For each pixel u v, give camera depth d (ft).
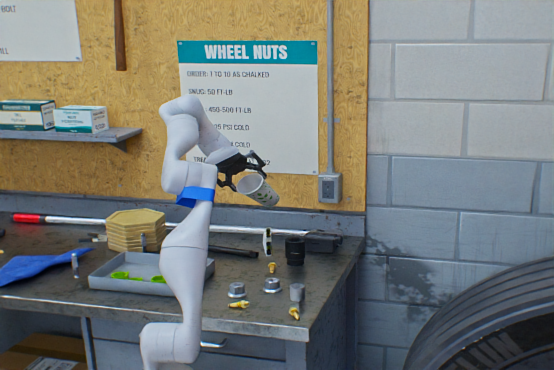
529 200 7.047
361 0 6.724
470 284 7.525
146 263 6.892
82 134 7.391
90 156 8.116
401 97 7.019
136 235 7.130
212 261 6.616
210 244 7.420
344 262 6.865
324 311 5.998
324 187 7.307
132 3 7.335
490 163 7.020
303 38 6.996
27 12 7.676
